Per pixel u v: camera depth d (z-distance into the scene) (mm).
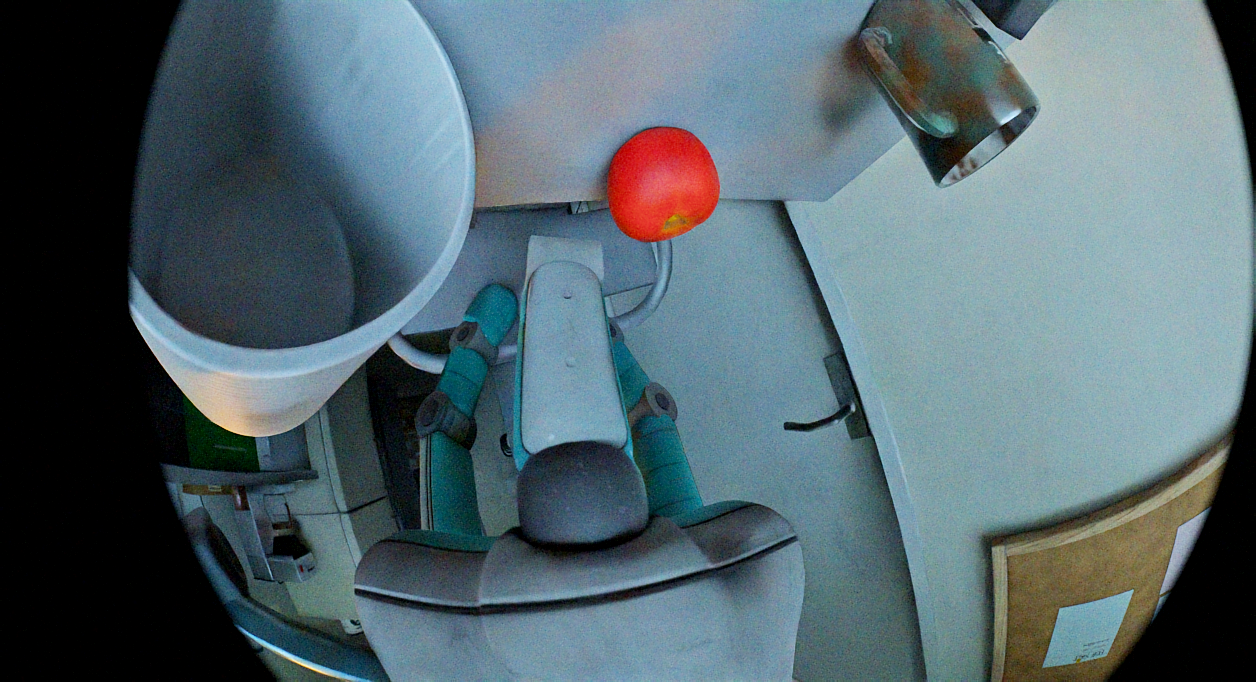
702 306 806
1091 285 166
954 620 233
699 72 156
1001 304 260
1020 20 107
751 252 656
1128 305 124
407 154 86
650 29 123
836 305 442
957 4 109
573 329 63
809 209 471
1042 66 180
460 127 81
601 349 64
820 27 148
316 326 75
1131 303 121
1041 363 216
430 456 87
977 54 102
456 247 66
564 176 188
